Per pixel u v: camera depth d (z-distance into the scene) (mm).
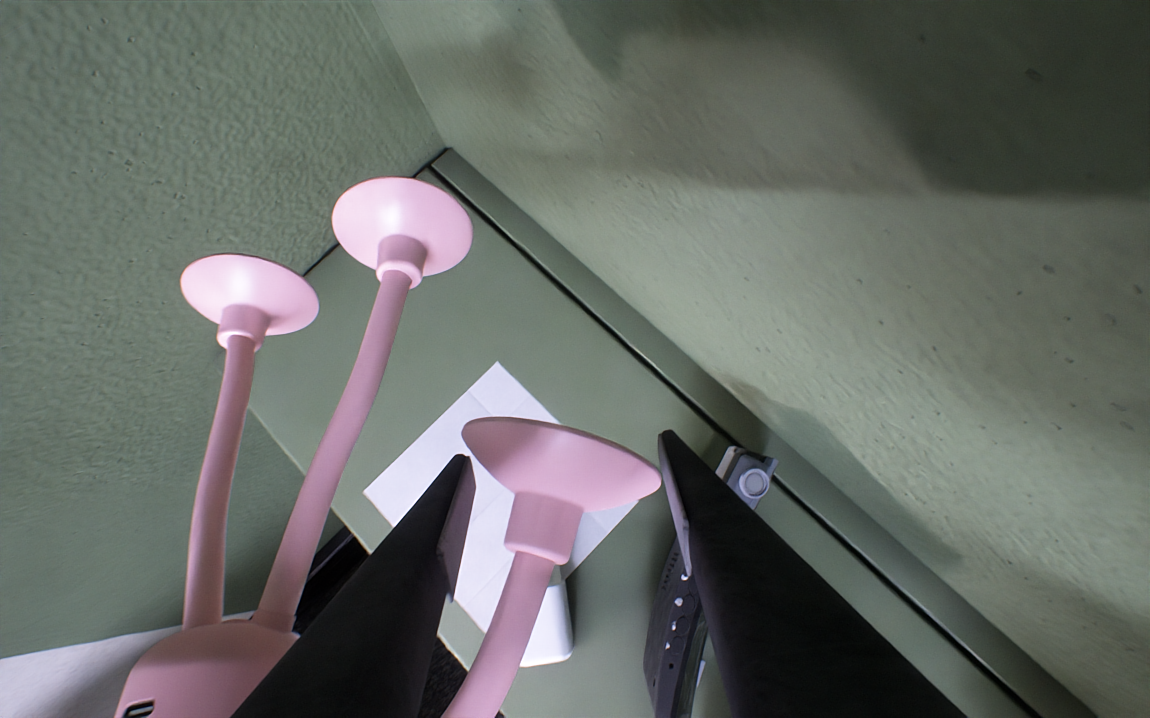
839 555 470
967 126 160
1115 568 267
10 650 653
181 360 552
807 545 474
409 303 561
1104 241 155
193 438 638
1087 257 162
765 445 499
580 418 517
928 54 153
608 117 308
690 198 307
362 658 105
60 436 510
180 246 471
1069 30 126
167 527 712
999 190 167
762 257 296
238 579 944
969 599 448
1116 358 180
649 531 487
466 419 525
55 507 561
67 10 324
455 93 466
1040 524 287
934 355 249
